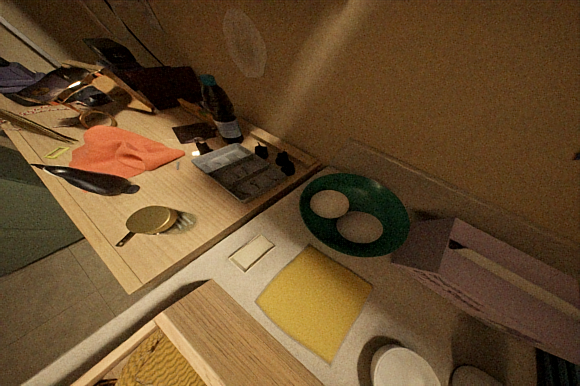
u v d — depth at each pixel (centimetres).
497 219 21.0
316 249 23.1
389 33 14.4
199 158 29.6
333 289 20.2
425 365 15.5
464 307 19.6
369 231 18.6
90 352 14.7
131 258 20.4
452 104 15.6
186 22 28.5
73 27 53.0
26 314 70.8
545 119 12.9
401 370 16.2
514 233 21.1
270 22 19.8
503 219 20.5
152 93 36.6
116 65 38.9
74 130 33.1
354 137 26.2
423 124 18.6
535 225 19.3
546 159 14.7
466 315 20.4
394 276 22.2
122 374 11.7
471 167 19.1
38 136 30.9
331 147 31.7
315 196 22.6
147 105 35.4
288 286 19.8
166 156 28.8
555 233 18.9
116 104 40.4
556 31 10.0
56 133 29.8
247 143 37.4
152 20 33.5
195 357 9.7
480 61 12.6
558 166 14.6
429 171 22.9
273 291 19.3
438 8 11.8
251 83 31.0
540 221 19.3
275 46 22.0
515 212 20.2
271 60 24.1
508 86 12.7
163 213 18.2
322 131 29.7
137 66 41.5
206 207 26.1
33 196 56.7
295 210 26.8
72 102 37.8
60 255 85.5
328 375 15.7
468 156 18.4
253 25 21.4
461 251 17.9
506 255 18.8
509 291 16.3
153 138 34.5
